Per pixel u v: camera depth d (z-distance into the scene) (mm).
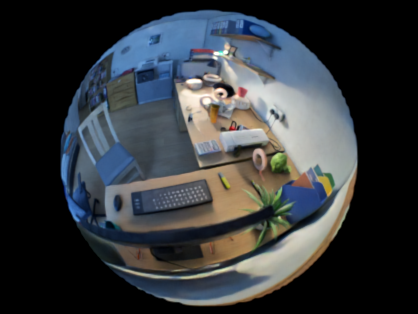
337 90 237
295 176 864
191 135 1002
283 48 572
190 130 1035
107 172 1024
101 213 1105
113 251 280
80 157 1523
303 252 183
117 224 533
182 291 177
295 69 620
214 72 1857
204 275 405
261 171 852
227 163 897
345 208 103
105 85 1783
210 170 835
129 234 191
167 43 1858
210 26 1498
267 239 582
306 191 507
